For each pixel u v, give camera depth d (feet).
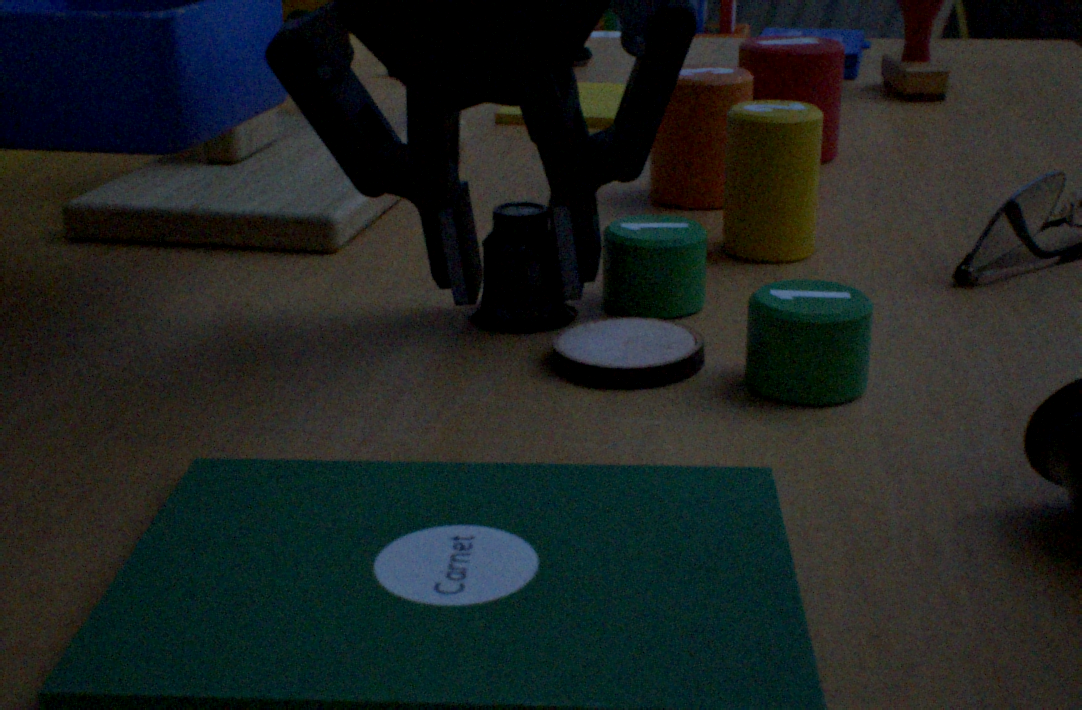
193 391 1.387
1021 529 1.095
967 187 2.102
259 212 1.828
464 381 1.402
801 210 1.737
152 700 0.871
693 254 1.548
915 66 2.726
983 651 0.936
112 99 1.454
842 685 0.902
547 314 1.542
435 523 1.076
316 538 1.056
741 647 0.909
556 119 1.393
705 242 1.567
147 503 1.159
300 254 1.824
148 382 1.412
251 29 1.611
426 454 1.241
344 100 1.448
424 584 0.990
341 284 1.703
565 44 1.369
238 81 1.586
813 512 1.127
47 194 2.143
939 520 1.111
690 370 1.402
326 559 1.026
